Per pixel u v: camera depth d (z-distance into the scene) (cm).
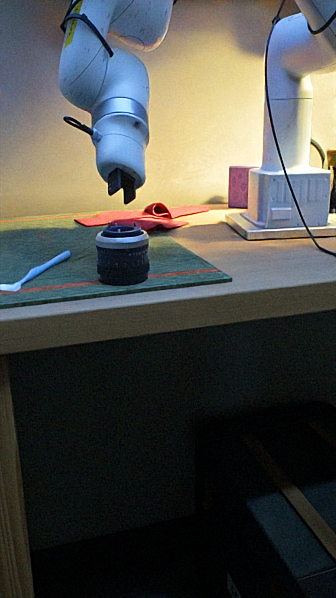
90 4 60.3
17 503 59.8
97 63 61.6
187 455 137.2
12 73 101.8
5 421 56.7
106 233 58.5
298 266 66.2
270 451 115.7
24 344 51.9
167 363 128.3
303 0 66.1
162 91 110.7
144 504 137.5
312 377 141.9
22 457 124.1
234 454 115.0
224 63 112.8
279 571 88.3
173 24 107.7
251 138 119.0
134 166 62.3
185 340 128.0
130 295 56.8
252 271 64.6
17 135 105.0
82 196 111.8
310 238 81.9
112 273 58.3
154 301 54.8
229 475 108.2
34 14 100.2
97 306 53.6
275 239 81.9
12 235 88.3
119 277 58.1
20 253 75.3
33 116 104.9
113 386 125.8
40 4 100.0
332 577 83.2
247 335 132.6
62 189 110.3
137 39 65.9
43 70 103.2
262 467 109.9
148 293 57.3
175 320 55.9
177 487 139.1
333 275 62.0
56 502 130.0
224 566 115.0
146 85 66.1
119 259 57.7
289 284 59.0
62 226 95.1
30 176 107.8
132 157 62.1
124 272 58.0
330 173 80.3
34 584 134.1
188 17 108.2
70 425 125.4
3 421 56.6
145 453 133.4
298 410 131.7
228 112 115.9
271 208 81.1
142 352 125.6
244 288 58.0
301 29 75.2
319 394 144.1
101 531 136.0
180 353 128.6
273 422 126.7
